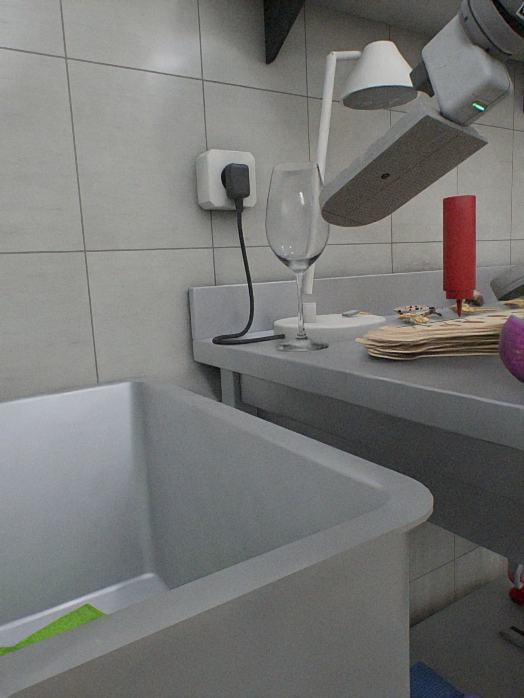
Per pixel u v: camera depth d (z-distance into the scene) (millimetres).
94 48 715
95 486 715
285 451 440
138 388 725
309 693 292
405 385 469
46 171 699
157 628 222
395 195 573
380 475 368
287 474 442
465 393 420
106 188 743
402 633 332
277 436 463
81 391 693
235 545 540
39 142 691
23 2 664
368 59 782
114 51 730
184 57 784
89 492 711
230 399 813
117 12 727
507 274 491
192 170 809
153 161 775
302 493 427
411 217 1075
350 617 304
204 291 818
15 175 680
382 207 594
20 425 655
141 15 744
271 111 874
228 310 844
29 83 677
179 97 786
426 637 1059
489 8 430
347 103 835
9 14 658
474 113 479
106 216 747
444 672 967
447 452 489
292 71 888
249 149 859
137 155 762
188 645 247
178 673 245
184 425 613
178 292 818
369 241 1020
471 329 575
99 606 705
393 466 598
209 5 797
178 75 782
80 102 713
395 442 543
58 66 694
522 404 381
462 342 574
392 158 510
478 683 939
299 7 776
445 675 960
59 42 691
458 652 1014
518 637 1027
